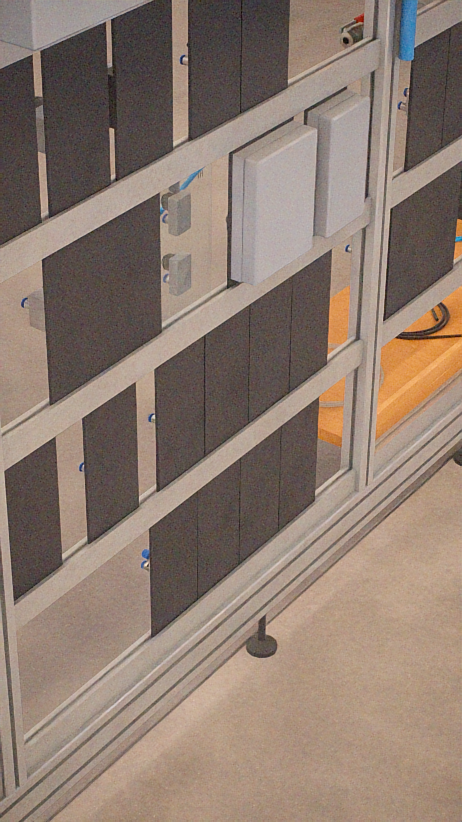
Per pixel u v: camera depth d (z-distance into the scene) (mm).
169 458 2346
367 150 2528
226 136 2188
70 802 2491
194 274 3796
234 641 2644
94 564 2266
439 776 2539
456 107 2701
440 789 2517
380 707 2660
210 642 2581
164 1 2004
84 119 1955
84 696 2365
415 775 2541
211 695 2679
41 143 1938
